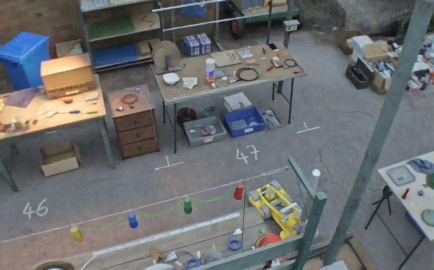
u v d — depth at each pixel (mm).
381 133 1522
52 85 3604
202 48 5567
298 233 3407
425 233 2705
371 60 5195
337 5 6263
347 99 4935
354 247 3437
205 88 3841
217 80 3933
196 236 2654
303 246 2038
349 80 5221
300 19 5878
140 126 3923
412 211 2842
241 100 4693
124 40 5524
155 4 5284
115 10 5177
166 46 3838
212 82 3877
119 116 3749
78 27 5150
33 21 4863
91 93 3735
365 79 5081
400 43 5881
